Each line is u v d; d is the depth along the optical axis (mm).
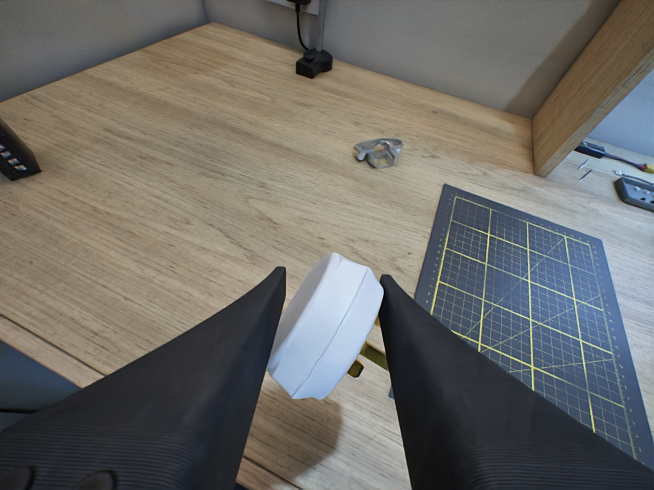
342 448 200
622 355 266
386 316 83
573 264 328
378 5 512
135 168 343
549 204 394
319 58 548
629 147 517
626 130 500
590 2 408
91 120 388
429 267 301
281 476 187
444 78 555
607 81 344
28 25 399
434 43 520
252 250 291
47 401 670
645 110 470
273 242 300
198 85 478
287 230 312
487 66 513
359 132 449
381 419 213
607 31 395
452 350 57
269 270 279
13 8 380
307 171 377
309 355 75
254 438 197
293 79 532
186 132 397
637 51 311
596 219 386
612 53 359
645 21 319
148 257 272
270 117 445
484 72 522
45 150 343
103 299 243
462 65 527
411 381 57
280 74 538
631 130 497
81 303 239
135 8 517
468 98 564
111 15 487
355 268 84
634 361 266
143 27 543
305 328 74
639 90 456
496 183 409
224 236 298
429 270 299
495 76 519
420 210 357
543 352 258
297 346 74
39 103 398
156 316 240
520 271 313
